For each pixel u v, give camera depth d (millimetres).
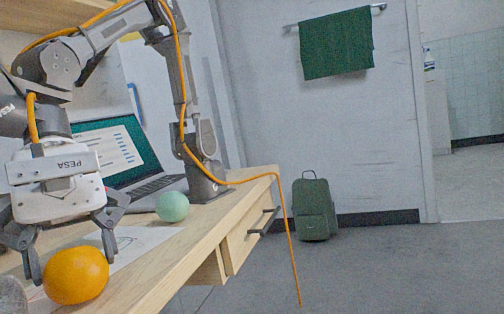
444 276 1603
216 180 770
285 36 2178
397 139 2131
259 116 2336
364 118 2157
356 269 1799
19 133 448
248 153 2415
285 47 2193
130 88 2531
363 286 1640
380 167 2195
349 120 2184
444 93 3599
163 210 633
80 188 441
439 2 3720
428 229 2097
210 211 692
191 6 2166
